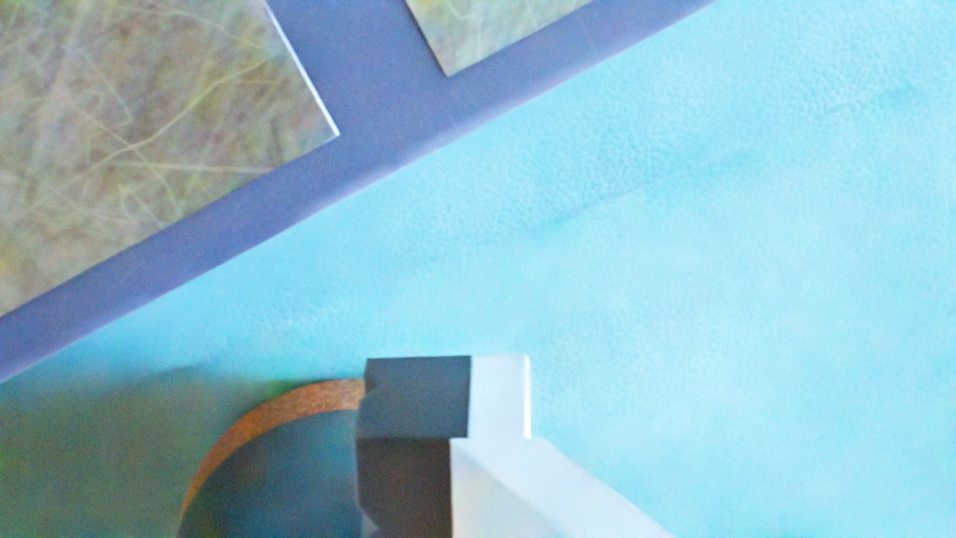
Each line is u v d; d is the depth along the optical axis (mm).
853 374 371
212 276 351
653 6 312
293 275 353
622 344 364
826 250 362
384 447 143
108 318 319
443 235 354
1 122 305
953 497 381
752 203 358
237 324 355
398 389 150
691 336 365
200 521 315
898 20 350
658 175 354
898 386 373
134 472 362
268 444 331
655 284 361
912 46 352
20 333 318
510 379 151
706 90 350
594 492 133
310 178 315
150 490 363
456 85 313
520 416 145
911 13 350
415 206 351
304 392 354
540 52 312
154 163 310
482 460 138
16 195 309
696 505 376
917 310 368
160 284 318
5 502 361
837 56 351
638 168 354
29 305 316
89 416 357
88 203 311
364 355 359
